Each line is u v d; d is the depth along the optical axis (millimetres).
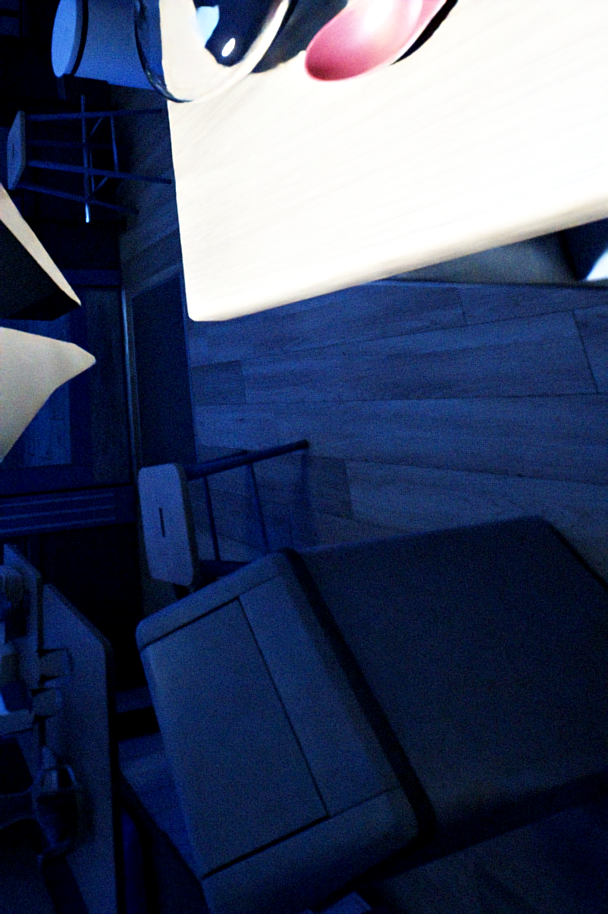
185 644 952
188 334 2636
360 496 1647
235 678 891
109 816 1319
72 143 3227
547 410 1199
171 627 977
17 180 2878
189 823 809
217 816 797
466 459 1357
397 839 719
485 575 1042
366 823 731
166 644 964
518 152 235
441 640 924
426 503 1449
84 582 2877
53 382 105
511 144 238
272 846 756
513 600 1012
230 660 909
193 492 2511
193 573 1613
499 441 1288
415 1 276
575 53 218
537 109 229
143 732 1615
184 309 2682
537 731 842
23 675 2104
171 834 1721
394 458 1546
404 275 527
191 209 490
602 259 581
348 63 313
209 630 949
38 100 3526
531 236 259
